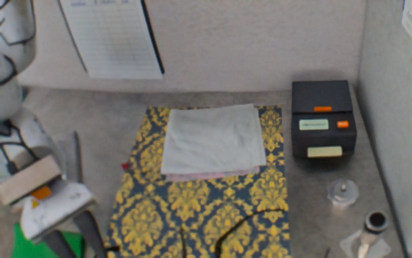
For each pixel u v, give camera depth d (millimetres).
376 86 573
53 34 592
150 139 557
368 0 610
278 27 645
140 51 631
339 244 389
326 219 430
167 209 423
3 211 315
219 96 687
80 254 301
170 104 653
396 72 466
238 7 615
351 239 395
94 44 610
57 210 239
